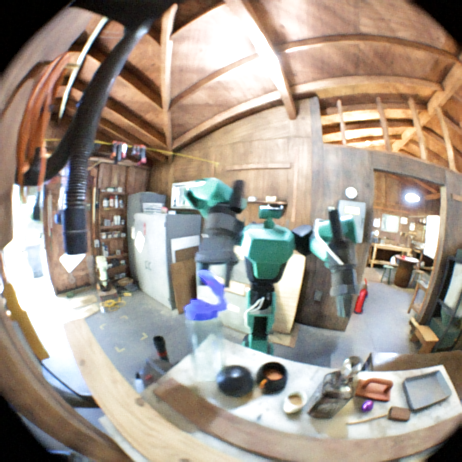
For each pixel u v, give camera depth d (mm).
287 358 1366
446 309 755
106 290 2015
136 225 2243
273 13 430
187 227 2257
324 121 2162
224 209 421
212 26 551
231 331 1810
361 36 415
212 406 301
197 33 598
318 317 1849
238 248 1958
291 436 193
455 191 793
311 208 1798
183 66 947
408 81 645
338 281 371
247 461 129
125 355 1089
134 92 1151
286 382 389
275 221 2007
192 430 214
